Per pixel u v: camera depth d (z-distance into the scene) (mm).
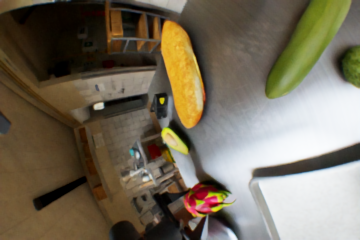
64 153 1439
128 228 140
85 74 1175
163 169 2666
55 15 1282
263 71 102
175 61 164
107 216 1777
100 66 2010
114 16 885
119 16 917
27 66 736
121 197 2158
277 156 108
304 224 62
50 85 888
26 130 679
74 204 1075
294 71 56
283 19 61
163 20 1457
